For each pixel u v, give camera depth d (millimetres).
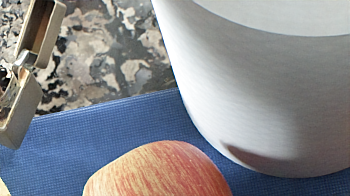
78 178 523
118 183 446
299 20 277
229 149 477
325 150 428
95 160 522
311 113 361
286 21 278
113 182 448
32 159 531
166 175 442
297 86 327
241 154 471
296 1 278
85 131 526
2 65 548
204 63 348
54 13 507
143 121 519
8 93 488
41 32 529
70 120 529
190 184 441
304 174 482
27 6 551
